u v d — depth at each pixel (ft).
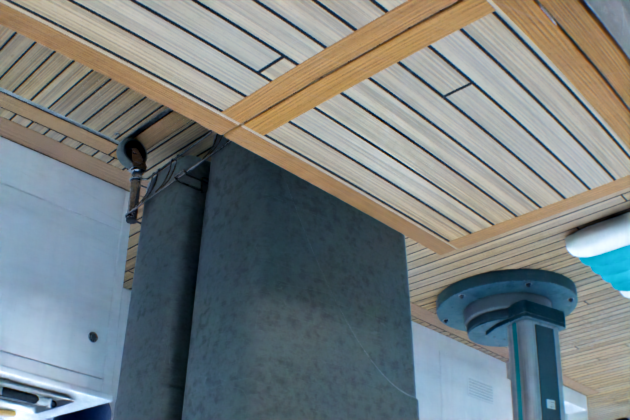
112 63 3.245
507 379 11.069
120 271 6.839
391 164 3.882
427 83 3.250
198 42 3.101
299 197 4.957
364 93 3.355
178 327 5.226
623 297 8.851
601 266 7.539
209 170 5.857
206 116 3.586
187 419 4.610
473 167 3.848
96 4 2.903
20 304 6.066
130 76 3.326
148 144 6.416
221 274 4.794
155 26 3.018
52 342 6.169
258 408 4.199
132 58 3.213
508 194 4.069
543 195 4.048
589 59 3.026
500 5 2.747
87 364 6.335
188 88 3.396
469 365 10.400
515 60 3.043
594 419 14.805
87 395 6.217
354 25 2.947
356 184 4.088
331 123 3.586
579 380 12.190
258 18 2.947
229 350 4.468
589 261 7.400
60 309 6.309
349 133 3.653
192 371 4.736
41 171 6.557
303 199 4.973
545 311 8.386
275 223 4.730
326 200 5.102
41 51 5.319
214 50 3.145
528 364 8.069
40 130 6.271
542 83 3.162
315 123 3.595
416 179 3.999
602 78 3.077
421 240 4.641
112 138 6.351
